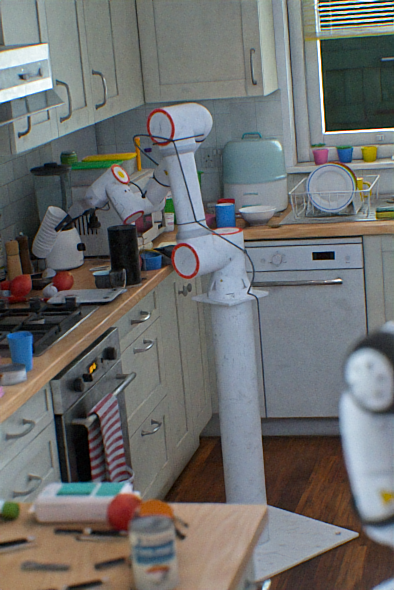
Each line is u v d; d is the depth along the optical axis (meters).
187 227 4.479
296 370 5.805
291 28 6.157
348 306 5.685
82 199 4.810
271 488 5.384
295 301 5.730
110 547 2.605
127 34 5.723
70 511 2.727
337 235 5.605
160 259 5.072
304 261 5.674
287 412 5.861
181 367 5.468
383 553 4.707
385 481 1.729
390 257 5.627
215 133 6.238
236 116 6.197
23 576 2.509
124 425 4.600
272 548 4.791
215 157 6.261
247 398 4.698
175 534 2.639
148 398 4.983
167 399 5.230
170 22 5.836
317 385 5.801
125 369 4.747
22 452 3.781
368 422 1.732
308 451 5.760
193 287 5.688
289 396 5.841
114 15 5.547
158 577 2.391
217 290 4.611
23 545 2.649
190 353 5.583
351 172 5.838
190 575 2.453
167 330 5.283
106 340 4.433
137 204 4.727
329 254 5.642
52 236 4.908
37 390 3.787
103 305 4.572
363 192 5.995
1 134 4.481
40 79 4.299
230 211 5.726
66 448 4.050
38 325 4.245
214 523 2.676
